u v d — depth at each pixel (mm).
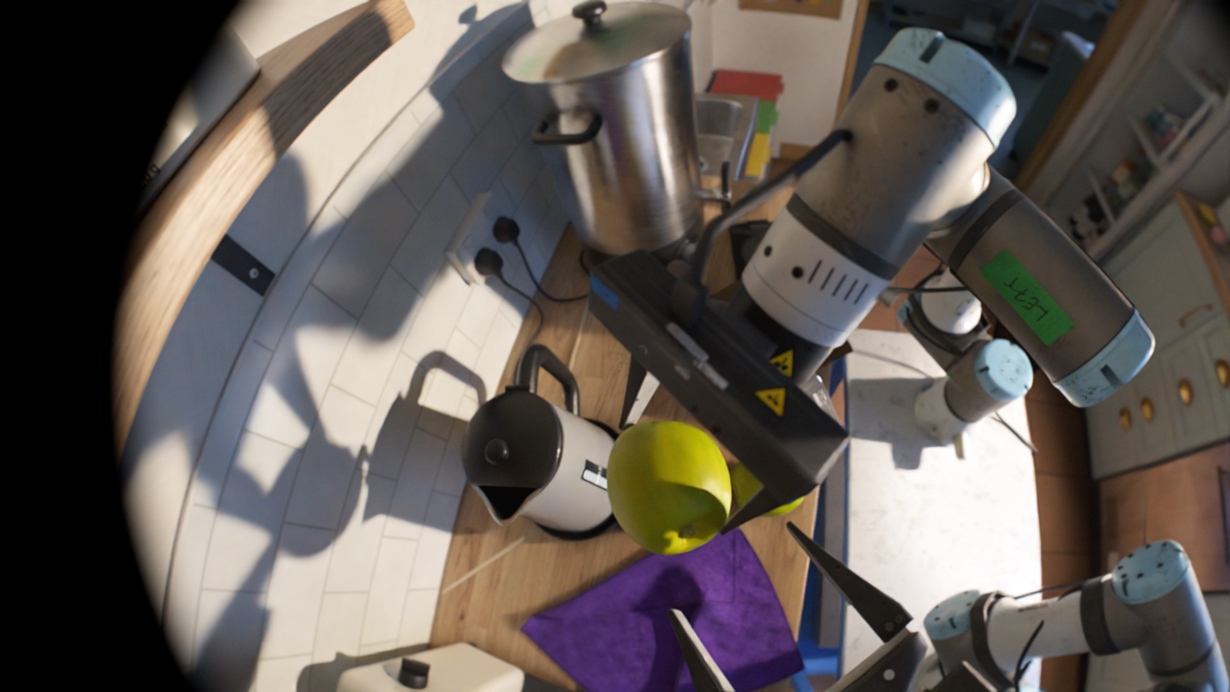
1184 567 214
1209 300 841
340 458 335
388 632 395
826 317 178
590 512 479
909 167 137
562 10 540
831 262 163
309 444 294
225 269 187
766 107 1517
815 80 1653
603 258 637
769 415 148
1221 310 793
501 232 518
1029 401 1577
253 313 224
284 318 253
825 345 191
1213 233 822
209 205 74
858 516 632
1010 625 354
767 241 183
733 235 737
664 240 612
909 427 688
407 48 301
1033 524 614
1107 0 2181
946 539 613
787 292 176
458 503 558
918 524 624
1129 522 1115
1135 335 152
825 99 1738
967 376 540
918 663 180
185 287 72
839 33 1412
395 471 422
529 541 545
